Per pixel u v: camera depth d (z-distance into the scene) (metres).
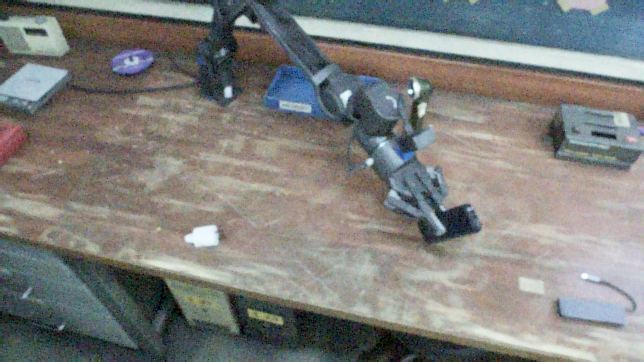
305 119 1.123
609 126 1.008
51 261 1.010
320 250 0.876
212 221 0.920
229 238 0.893
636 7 0.949
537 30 1.041
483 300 0.807
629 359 0.735
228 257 0.865
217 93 1.146
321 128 1.102
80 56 1.306
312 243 0.886
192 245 0.883
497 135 1.087
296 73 1.213
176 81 1.225
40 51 1.299
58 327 1.454
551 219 0.923
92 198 0.959
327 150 1.053
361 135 0.761
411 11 1.080
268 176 1.000
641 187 0.980
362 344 1.508
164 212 0.935
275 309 1.270
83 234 0.899
